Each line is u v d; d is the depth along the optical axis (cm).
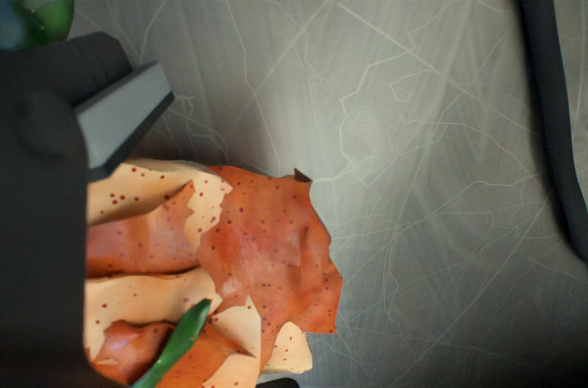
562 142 11.6
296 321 8.9
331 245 11.7
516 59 10.6
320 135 10.0
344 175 10.7
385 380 15.5
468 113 10.9
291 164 10.1
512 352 17.3
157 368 6.4
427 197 11.9
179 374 6.8
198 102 8.7
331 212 11.1
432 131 10.9
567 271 15.7
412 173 11.3
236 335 7.5
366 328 13.8
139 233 6.1
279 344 8.8
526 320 16.5
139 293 6.4
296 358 9.2
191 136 9.0
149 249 6.2
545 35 9.8
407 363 15.4
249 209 6.9
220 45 8.4
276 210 7.0
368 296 13.1
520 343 17.2
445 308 14.6
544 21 9.6
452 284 14.1
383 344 14.5
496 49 10.3
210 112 8.9
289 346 8.9
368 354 14.5
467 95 10.7
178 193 6.3
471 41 10.0
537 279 15.4
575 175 12.3
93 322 6.4
